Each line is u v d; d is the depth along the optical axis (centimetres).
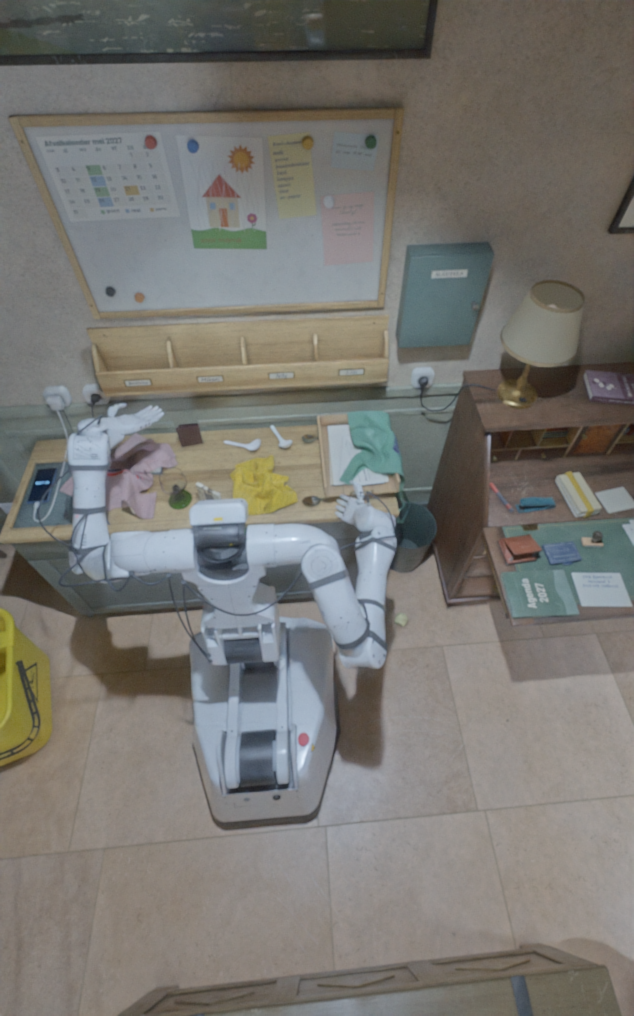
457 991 125.1
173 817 187.0
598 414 174.9
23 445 205.2
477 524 185.6
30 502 179.3
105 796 191.0
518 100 124.2
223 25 107.7
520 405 175.1
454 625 233.3
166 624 233.0
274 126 123.3
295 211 139.7
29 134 120.4
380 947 165.3
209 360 177.8
